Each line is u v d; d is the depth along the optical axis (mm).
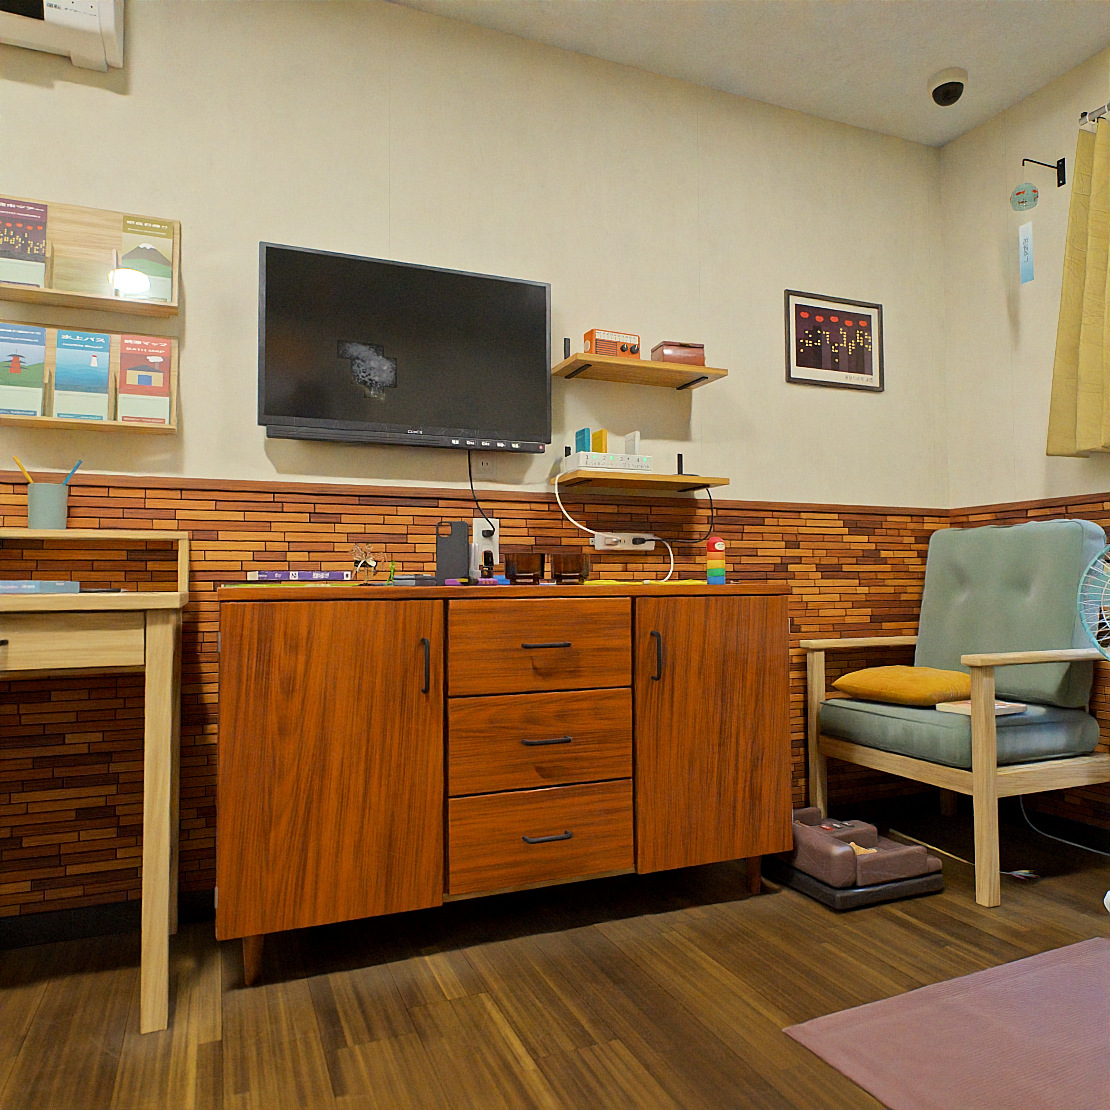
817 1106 1175
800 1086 1222
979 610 2363
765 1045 1331
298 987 1531
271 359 1884
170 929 1764
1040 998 1467
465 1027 1390
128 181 1852
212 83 1929
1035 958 1621
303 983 1547
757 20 2176
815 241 2599
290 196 1987
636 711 1819
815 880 1931
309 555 1966
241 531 1910
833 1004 1459
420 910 1891
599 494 2259
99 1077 1254
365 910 1575
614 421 2299
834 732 2349
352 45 2059
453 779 1651
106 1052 1321
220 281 1918
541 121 2250
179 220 1890
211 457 1895
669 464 2362
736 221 2486
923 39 2255
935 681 2191
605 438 2141
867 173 2693
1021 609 2245
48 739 1744
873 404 2663
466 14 2147
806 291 2577
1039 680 2155
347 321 1953
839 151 2651
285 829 1525
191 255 1896
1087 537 2144
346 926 1804
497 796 1684
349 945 1709
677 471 2371
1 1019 1424
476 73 2183
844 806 2538
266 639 1526
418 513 2068
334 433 1928
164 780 1400
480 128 2181
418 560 2064
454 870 1644
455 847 1647
